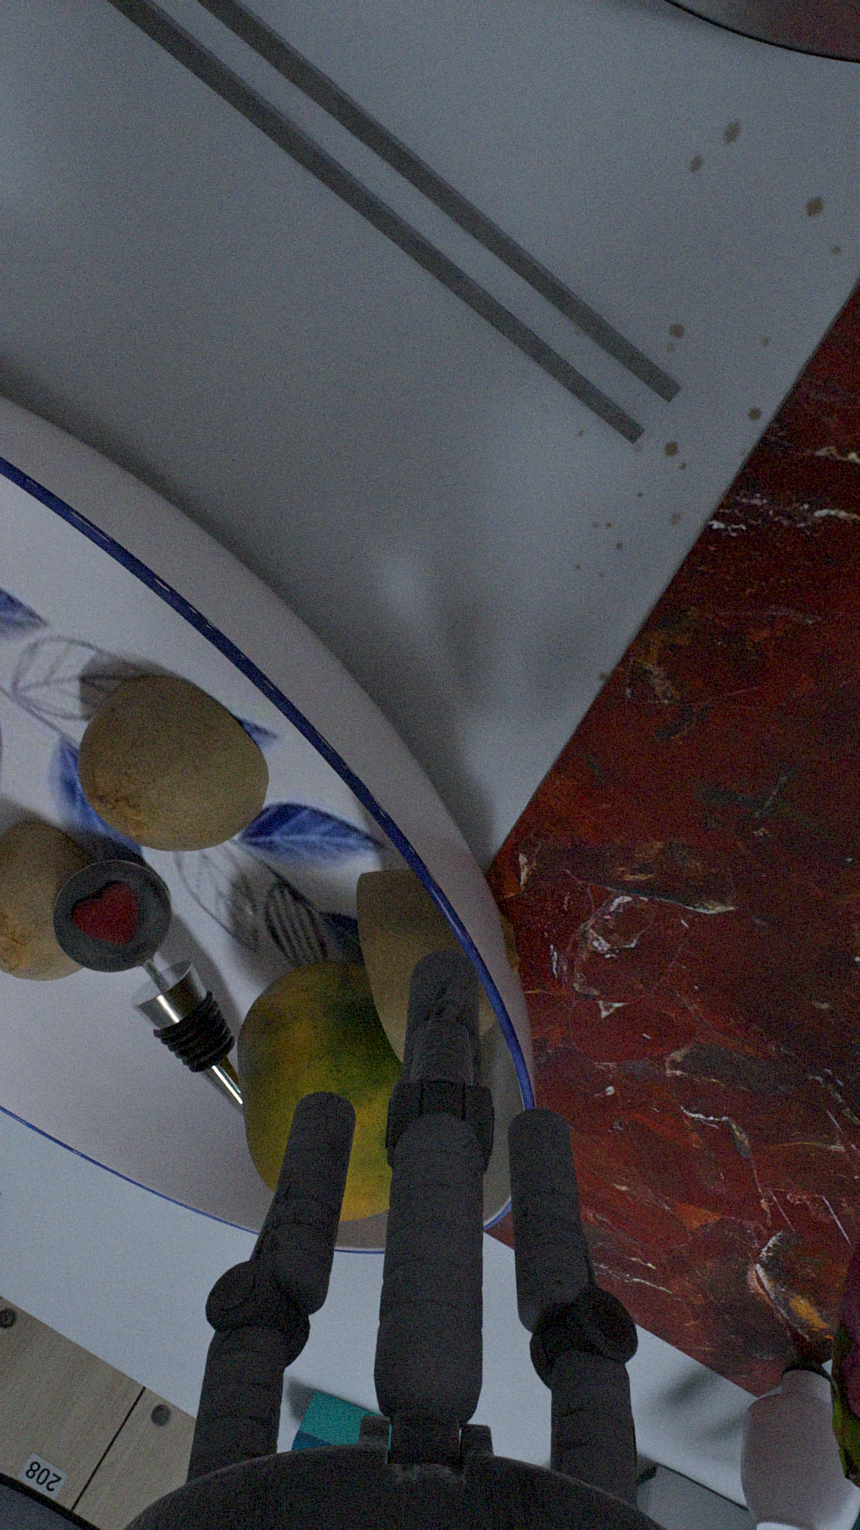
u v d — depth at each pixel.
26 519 0.311
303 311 0.254
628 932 0.324
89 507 0.231
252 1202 0.393
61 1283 0.655
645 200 0.215
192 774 0.311
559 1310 0.197
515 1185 0.222
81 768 0.320
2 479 0.305
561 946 0.338
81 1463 1.754
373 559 0.285
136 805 0.311
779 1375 0.424
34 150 0.256
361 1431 0.128
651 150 0.209
